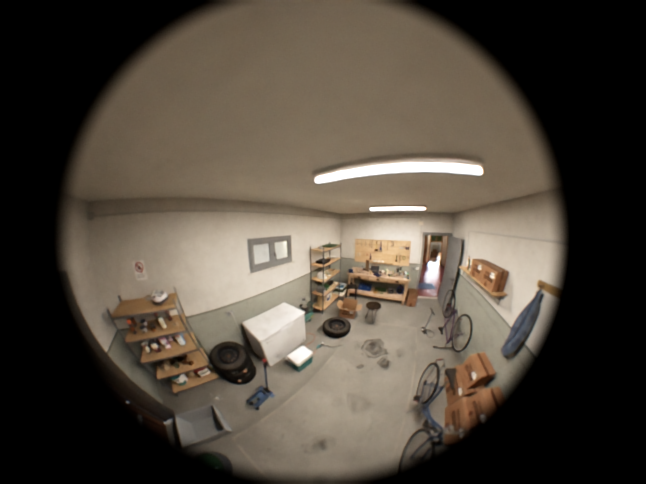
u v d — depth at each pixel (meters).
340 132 0.450
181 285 1.020
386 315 2.658
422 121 0.241
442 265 4.913
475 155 0.212
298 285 2.908
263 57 0.083
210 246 1.421
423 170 0.645
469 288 1.145
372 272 3.702
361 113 0.311
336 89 0.215
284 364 1.467
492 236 0.654
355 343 1.936
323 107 0.303
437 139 0.294
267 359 1.337
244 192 1.369
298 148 0.595
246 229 1.890
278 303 2.406
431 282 3.701
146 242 0.653
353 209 3.292
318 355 1.717
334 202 2.310
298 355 1.471
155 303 0.543
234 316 1.612
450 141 0.255
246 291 1.855
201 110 0.187
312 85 0.203
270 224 2.270
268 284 2.231
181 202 1.047
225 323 1.456
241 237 1.822
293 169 0.876
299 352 1.540
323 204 2.543
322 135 0.481
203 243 1.337
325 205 2.674
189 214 1.158
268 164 0.758
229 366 0.861
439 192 1.006
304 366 1.400
